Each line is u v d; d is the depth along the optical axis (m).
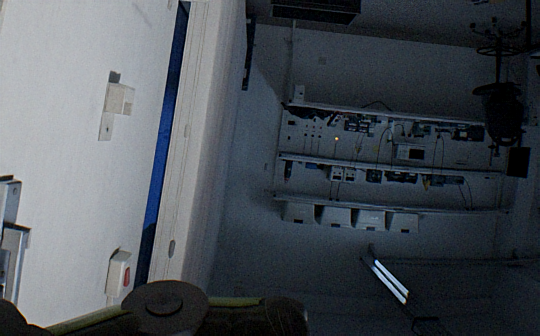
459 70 5.253
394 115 4.539
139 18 1.056
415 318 2.800
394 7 4.569
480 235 4.752
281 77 5.583
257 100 5.566
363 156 5.167
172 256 1.331
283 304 0.073
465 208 4.693
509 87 4.087
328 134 5.286
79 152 0.771
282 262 5.091
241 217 5.286
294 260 5.075
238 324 0.070
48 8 0.606
